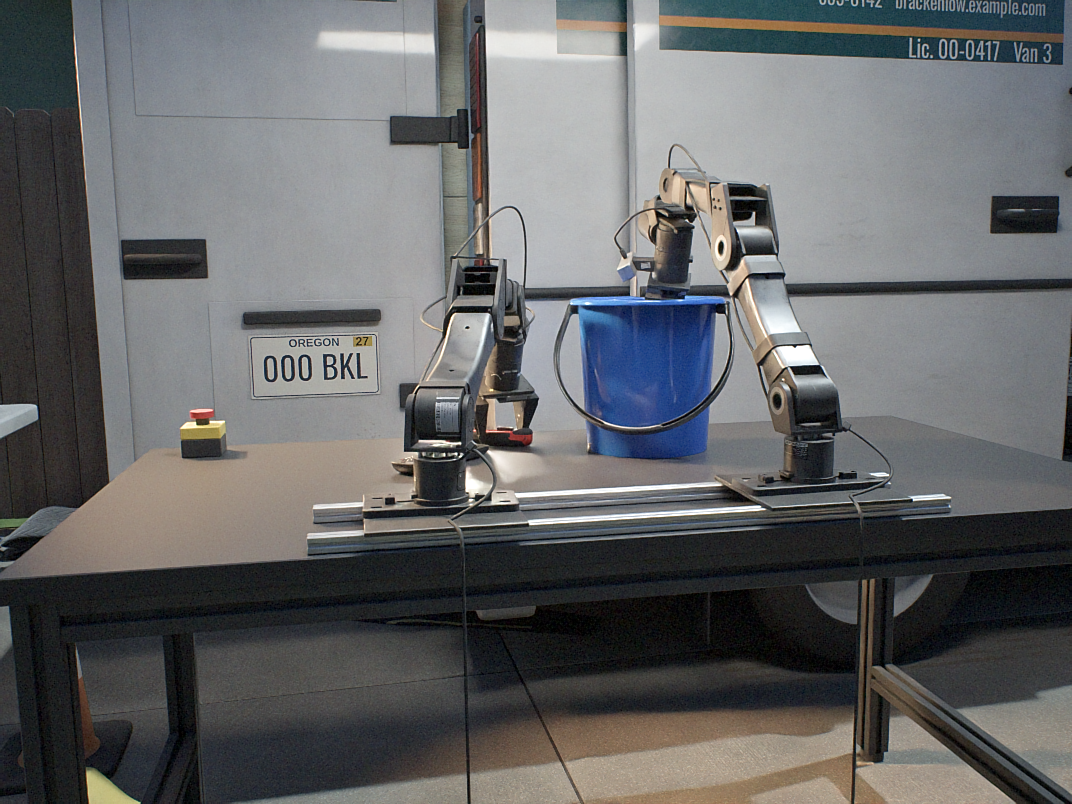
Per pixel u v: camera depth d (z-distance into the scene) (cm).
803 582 117.9
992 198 227.8
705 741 216.0
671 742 215.7
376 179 224.6
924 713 183.4
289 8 215.2
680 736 218.5
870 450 162.9
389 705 236.5
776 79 213.4
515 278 212.3
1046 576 327.4
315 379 227.1
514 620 291.7
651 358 155.4
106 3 207.3
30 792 104.0
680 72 208.5
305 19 216.3
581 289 214.8
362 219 225.1
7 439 408.1
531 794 195.0
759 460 155.8
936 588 251.2
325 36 217.7
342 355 227.8
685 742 215.6
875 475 133.8
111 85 209.6
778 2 211.8
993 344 233.2
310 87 218.5
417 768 206.0
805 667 255.4
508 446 171.9
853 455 158.8
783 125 214.8
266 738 220.5
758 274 132.9
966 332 231.1
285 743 218.0
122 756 213.1
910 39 219.6
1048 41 227.5
